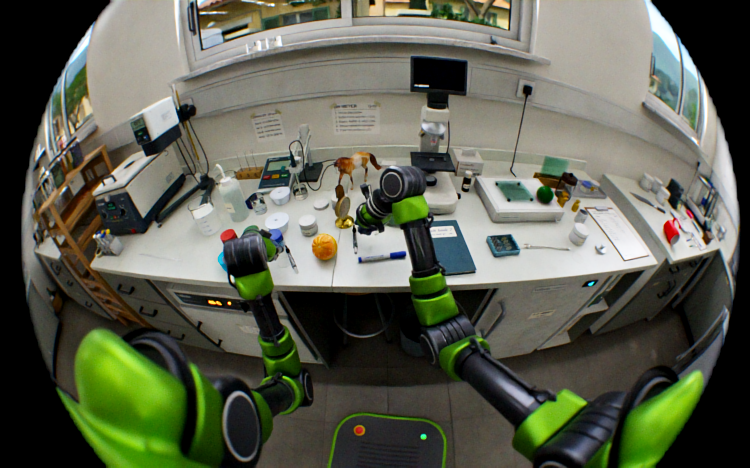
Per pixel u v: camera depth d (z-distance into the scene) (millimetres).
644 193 1016
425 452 777
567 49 721
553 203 808
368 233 710
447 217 831
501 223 806
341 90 915
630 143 984
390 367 1302
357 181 1000
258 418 227
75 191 1134
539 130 1038
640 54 568
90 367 67
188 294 803
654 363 971
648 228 807
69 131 776
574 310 872
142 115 524
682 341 960
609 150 1050
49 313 796
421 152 858
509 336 999
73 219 649
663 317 1220
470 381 358
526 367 1229
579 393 1033
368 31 807
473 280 644
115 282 751
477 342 391
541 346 1169
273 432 1002
